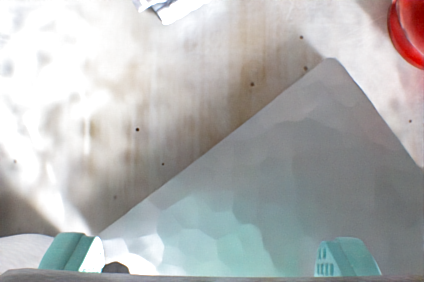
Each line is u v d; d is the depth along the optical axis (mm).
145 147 372
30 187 368
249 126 353
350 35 381
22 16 381
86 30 380
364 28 382
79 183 369
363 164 351
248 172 350
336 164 351
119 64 378
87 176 369
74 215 366
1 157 370
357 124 353
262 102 375
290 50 379
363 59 379
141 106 375
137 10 382
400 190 349
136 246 344
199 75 377
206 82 377
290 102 354
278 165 350
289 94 355
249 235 346
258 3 383
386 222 347
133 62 378
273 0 383
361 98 355
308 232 346
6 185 368
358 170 351
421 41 324
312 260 344
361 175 350
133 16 382
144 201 347
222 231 346
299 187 349
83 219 366
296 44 380
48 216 366
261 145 351
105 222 366
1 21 381
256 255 344
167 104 375
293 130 353
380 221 347
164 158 371
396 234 346
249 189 348
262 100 375
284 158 351
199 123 374
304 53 379
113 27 381
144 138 372
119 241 344
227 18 382
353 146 352
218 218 346
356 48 380
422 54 341
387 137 353
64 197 367
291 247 345
